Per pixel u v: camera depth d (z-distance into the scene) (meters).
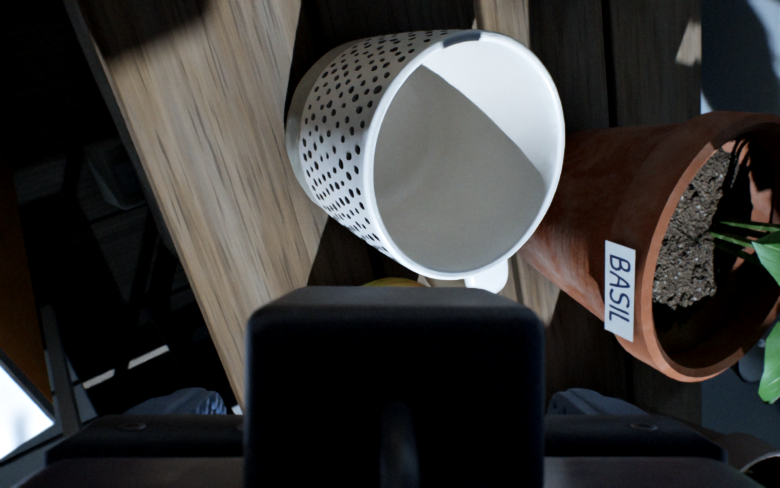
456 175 0.310
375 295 0.080
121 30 0.244
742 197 0.335
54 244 0.930
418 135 0.321
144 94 0.255
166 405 0.135
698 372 0.313
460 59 0.273
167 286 1.035
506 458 0.065
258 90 0.278
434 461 0.065
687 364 0.316
